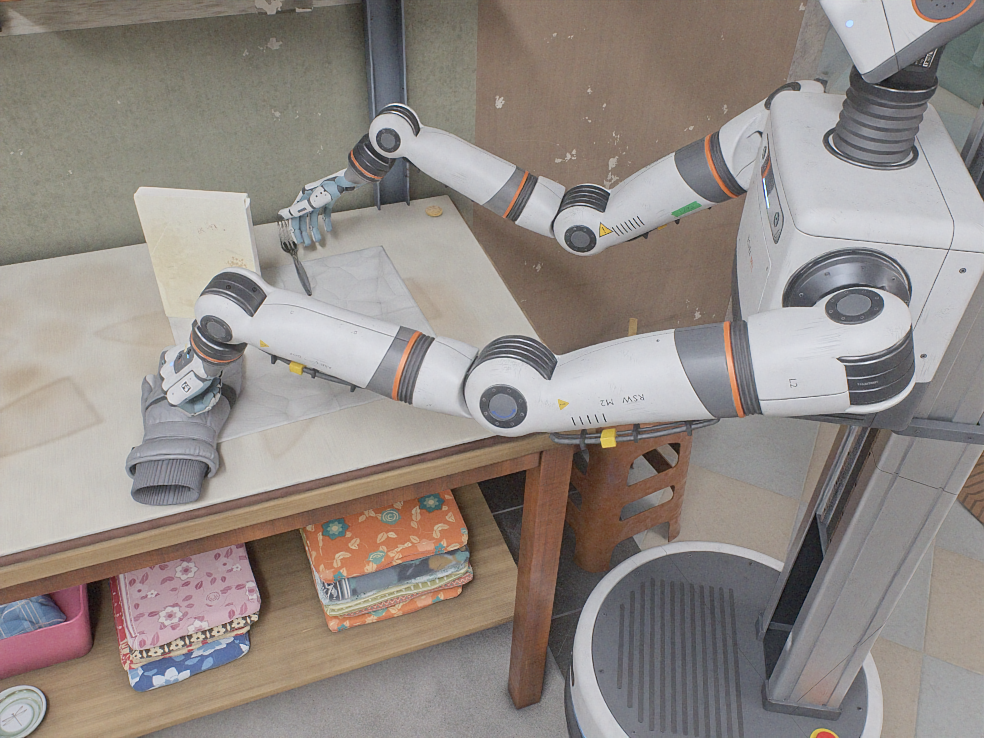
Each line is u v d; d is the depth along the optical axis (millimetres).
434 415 1227
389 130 1293
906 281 870
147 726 1459
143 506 1093
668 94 1710
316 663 1551
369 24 1393
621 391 859
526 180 1328
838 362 789
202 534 1118
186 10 1317
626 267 1957
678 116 1750
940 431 1068
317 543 1525
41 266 1449
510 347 904
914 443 1088
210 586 1541
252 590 1540
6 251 1450
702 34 1652
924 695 1822
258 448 1170
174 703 1489
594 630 1607
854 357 786
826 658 1396
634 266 1964
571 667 1604
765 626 1577
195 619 1492
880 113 877
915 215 843
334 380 974
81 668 1530
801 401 814
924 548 1205
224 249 1276
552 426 897
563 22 1540
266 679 1526
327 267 1473
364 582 1513
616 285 1981
